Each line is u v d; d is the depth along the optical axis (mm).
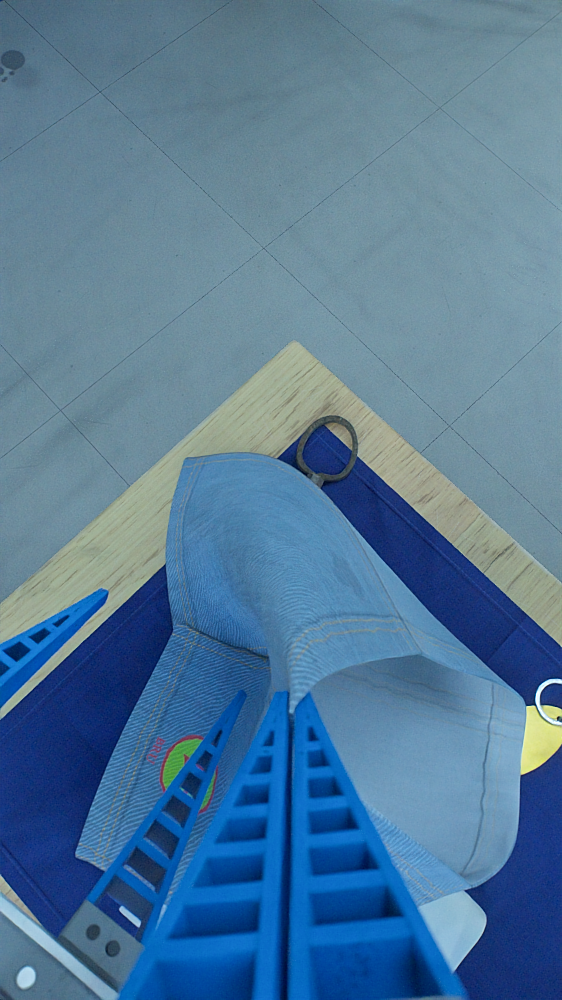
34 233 1201
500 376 1154
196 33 1321
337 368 1150
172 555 391
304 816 143
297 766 161
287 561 254
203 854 136
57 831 359
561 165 1265
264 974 106
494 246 1218
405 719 373
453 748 369
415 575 398
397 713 373
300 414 422
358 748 359
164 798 261
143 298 1174
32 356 1142
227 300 1177
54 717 373
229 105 1280
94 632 385
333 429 421
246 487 343
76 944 219
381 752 363
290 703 189
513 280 1202
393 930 112
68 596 390
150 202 1223
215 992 114
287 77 1300
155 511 404
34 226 1204
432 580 398
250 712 333
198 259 1196
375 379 1147
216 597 359
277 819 143
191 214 1219
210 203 1225
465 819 341
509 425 1132
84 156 1244
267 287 1186
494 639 390
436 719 375
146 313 1167
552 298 1194
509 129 1283
